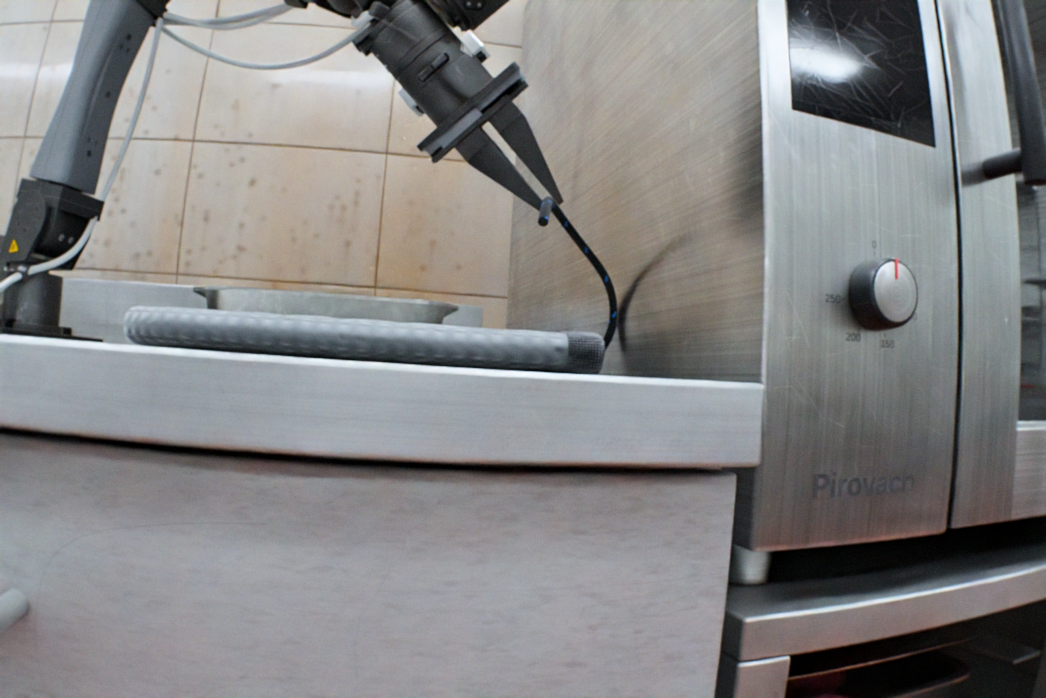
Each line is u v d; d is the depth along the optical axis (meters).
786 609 0.444
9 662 0.284
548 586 0.350
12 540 0.290
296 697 0.319
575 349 0.408
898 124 0.472
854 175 0.461
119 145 1.035
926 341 0.469
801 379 0.443
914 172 0.474
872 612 0.451
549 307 0.918
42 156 0.605
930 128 0.480
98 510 0.303
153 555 0.308
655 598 0.362
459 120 0.587
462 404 0.325
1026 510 0.492
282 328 0.401
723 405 0.353
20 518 0.292
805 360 0.444
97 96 0.617
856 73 0.466
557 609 0.350
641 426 0.343
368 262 1.120
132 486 0.307
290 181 1.097
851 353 0.453
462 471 0.344
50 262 0.611
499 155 0.595
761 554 0.509
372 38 0.582
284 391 0.307
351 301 0.708
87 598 0.298
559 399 0.335
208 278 1.063
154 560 0.308
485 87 0.575
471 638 0.340
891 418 0.459
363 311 0.711
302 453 0.309
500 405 0.328
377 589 0.331
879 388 0.457
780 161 0.447
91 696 0.294
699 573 0.368
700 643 0.367
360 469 0.333
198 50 0.699
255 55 1.090
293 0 0.634
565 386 0.335
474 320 1.119
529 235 1.044
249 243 1.079
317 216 1.105
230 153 1.077
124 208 1.034
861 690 0.743
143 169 1.043
